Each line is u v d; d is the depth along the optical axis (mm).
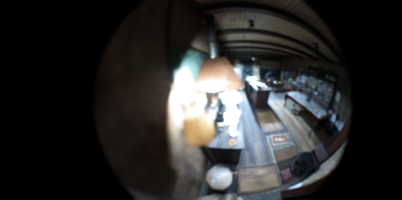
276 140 1614
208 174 771
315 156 475
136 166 98
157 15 127
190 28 536
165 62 360
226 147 898
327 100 1132
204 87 780
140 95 215
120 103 107
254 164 1206
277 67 5616
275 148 1418
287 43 1548
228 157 1079
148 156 195
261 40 1948
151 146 237
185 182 377
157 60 293
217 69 849
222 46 2867
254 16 702
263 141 1713
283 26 718
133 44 103
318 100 1736
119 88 99
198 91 803
